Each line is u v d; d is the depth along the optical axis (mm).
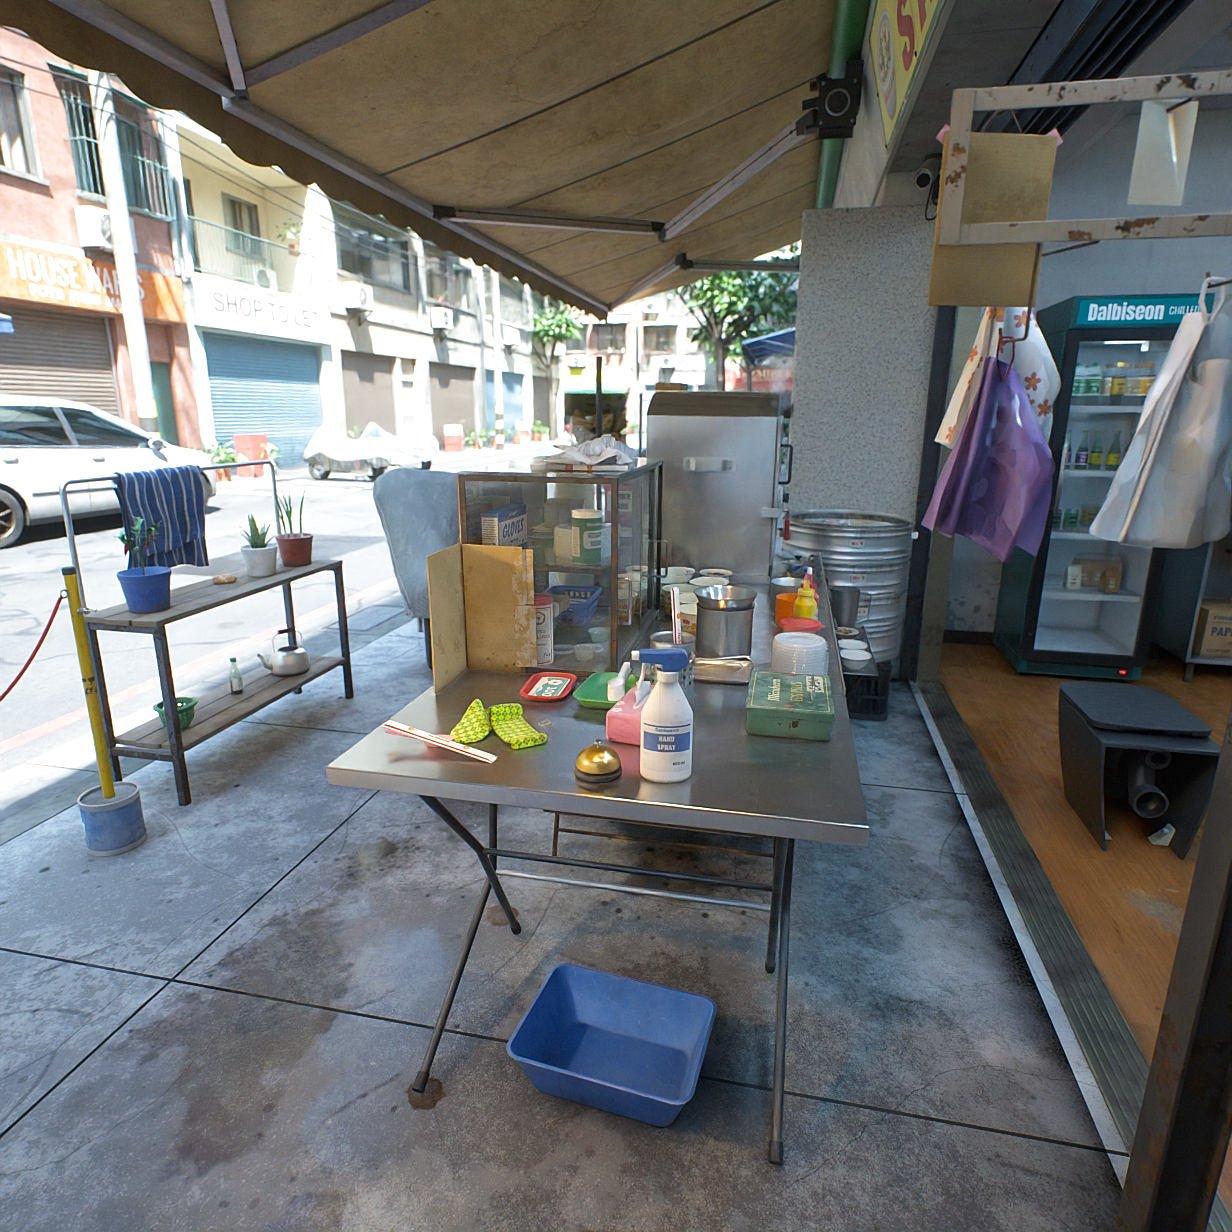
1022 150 987
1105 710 2656
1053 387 1110
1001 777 3086
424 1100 1630
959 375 3776
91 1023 1828
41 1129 1559
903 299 3748
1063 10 2100
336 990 1936
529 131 3622
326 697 3892
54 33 2095
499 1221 1388
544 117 3545
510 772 1384
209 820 2728
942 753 3299
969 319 3707
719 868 2461
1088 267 4230
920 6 2349
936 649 4126
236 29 2392
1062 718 2851
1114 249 4184
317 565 3592
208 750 3283
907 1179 1469
